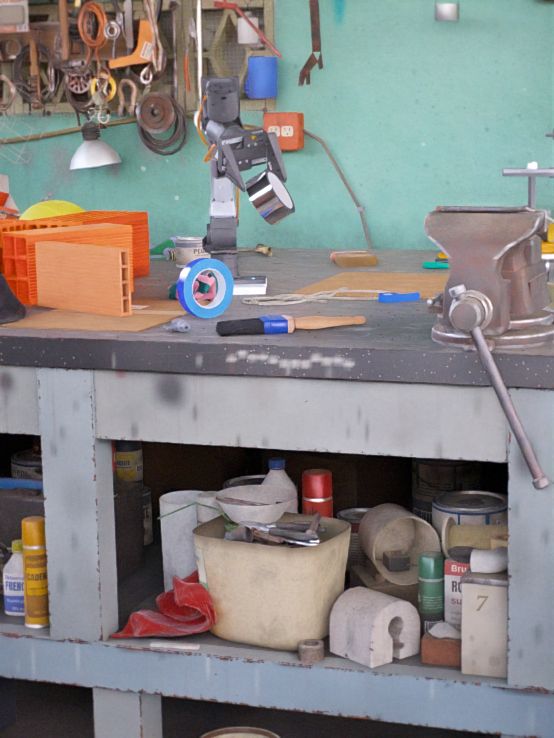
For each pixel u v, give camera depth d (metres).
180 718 3.643
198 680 3.058
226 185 3.587
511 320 2.799
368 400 2.852
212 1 4.551
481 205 2.797
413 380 2.797
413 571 3.219
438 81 4.369
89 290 3.306
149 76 4.576
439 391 2.806
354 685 2.951
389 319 3.160
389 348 2.819
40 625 3.214
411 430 2.835
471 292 2.703
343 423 2.875
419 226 4.455
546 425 2.746
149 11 4.411
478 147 4.363
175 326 3.046
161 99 4.537
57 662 3.157
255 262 4.213
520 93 4.301
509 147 4.335
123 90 4.797
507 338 2.787
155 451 4.031
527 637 2.822
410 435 2.837
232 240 3.602
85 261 3.301
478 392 2.782
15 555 3.280
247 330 2.994
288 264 4.151
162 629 3.105
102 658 3.121
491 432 2.787
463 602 2.891
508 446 2.775
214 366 2.919
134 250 3.888
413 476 3.798
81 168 4.769
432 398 2.812
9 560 3.285
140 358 2.966
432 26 4.349
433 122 4.393
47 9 4.724
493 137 4.345
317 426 2.893
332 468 3.827
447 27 4.336
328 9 4.437
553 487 2.760
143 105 4.559
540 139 4.304
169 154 4.595
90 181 4.767
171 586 3.366
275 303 3.392
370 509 3.572
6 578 3.279
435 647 2.957
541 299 2.951
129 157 4.712
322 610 3.065
